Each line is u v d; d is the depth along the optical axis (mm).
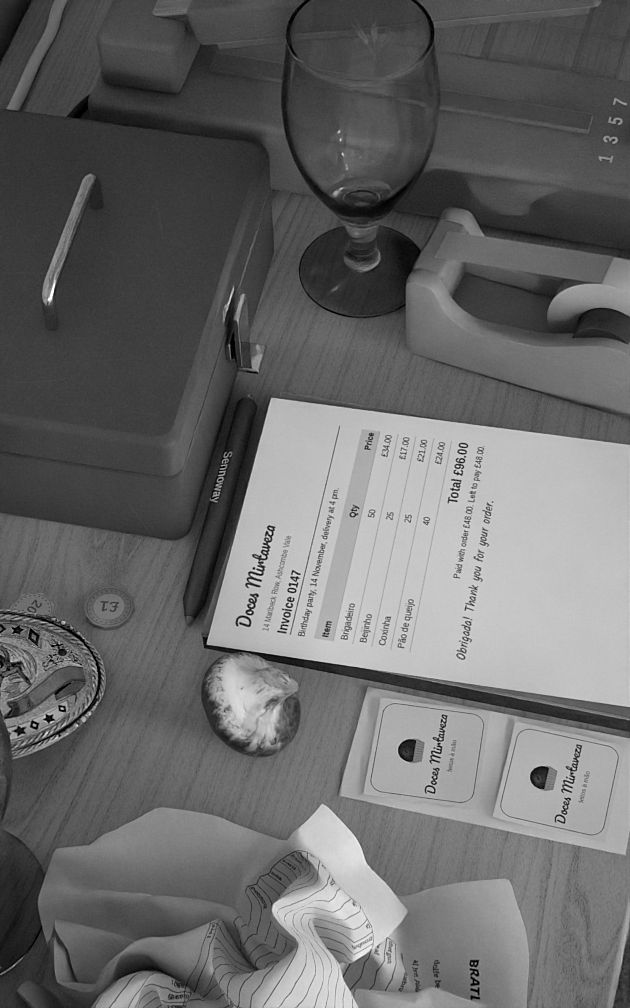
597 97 1160
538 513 1044
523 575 1023
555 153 1136
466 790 971
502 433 1073
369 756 984
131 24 1151
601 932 931
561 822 961
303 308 1144
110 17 1155
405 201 1166
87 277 1056
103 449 1006
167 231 1072
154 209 1081
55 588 1043
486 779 975
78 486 1034
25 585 1045
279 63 1177
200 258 1061
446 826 963
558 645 1000
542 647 999
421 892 935
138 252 1064
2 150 1108
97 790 978
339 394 1109
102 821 969
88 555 1054
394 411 1084
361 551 1034
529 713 996
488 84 1168
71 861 942
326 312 1142
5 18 1302
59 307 1045
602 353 1062
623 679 988
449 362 1114
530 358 1086
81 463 1019
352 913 885
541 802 966
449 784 973
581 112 1154
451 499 1051
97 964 910
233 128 1158
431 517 1045
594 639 1001
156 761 986
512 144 1141
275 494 1055
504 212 1153
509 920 903
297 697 990
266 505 1052
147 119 1168
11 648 1008
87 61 1260
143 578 1046
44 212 1082
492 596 1017
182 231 1072
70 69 1257
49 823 969
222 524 1053
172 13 1151
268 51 1188
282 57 1185
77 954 905
